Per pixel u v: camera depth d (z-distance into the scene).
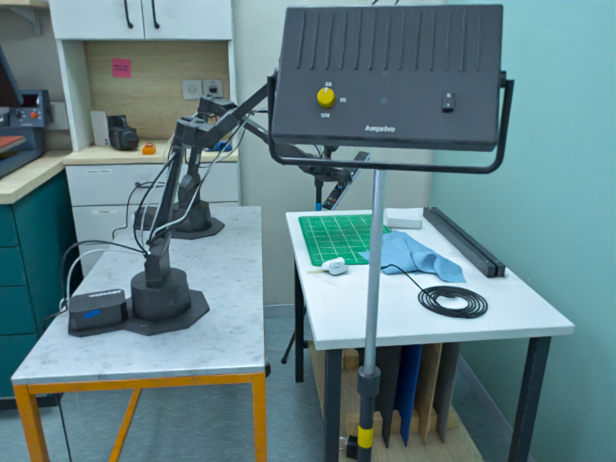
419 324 1.155
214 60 2.167
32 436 0.970
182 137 0.981
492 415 1.916
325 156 1.545
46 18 2.060
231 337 1.053
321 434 1.845
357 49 0.689
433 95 0.661
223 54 2.163
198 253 1.478
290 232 1.725
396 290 1.315
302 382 2.130
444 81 0.661
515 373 1.743
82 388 0.945
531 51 1.576
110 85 2.155
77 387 0.943
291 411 1.961
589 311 1.346
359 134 0.669
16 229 1.677
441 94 0.659
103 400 2.019
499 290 1.317
